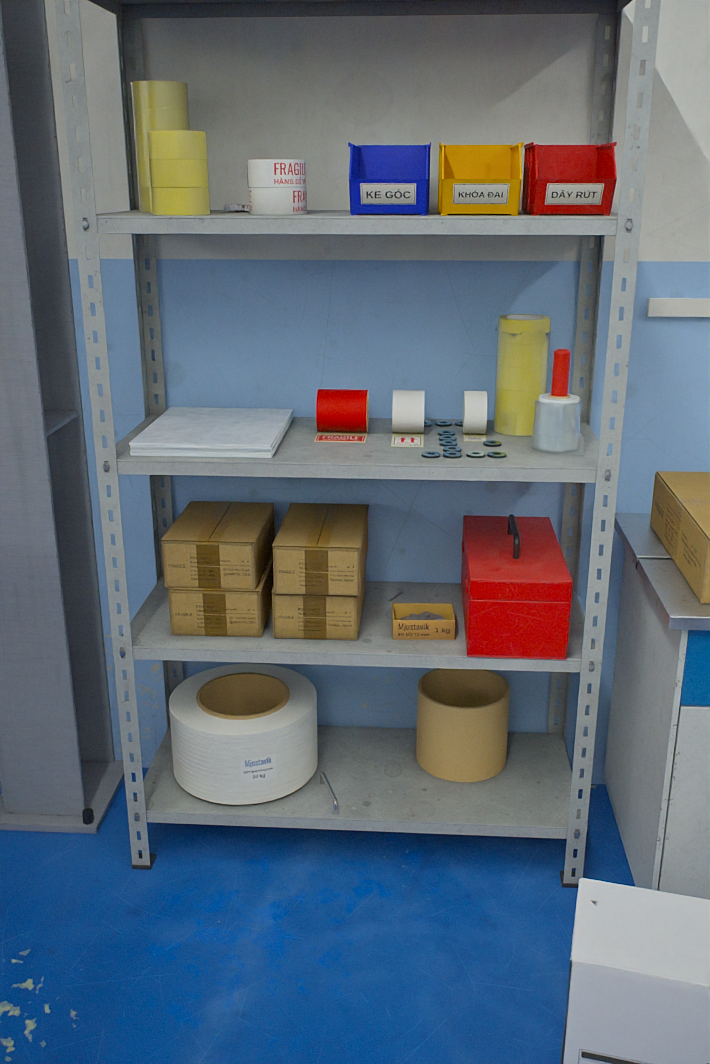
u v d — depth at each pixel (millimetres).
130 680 2111
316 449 2025
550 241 2155
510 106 2072
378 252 2186
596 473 1900
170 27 2064
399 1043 1813
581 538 2372
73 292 2258
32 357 2058
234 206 1976
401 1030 1841
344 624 2100
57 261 2225
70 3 1688
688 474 2111
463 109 2080
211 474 1951
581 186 1776
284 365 2281
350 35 2047
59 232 2204
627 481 2319
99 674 2565
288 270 2211
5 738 2367
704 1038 1569
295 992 1927
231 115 2113
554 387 1985
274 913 2134
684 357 2217
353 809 2225
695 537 1818
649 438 2282
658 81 2038
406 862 2293
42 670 2300
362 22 2038
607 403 1852
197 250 2209
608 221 1749
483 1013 1878
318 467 1932
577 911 1695
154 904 2161
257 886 2215
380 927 2094
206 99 2105
